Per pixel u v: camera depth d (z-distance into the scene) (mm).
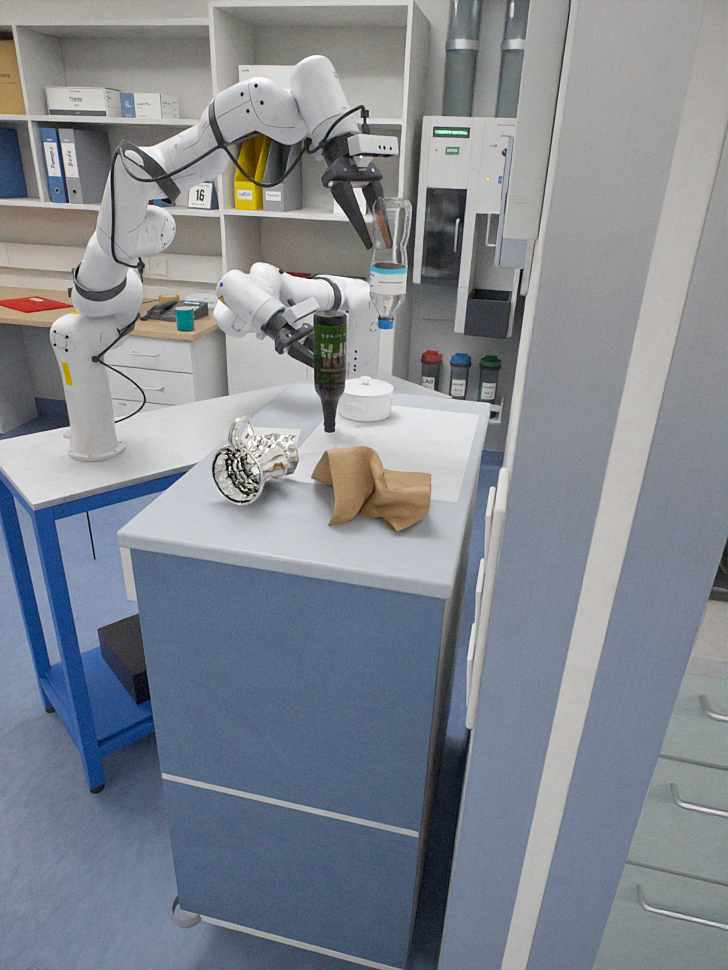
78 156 3115
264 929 1249
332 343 1176
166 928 1398
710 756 936
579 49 300
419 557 880
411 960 1358
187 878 1236
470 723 598
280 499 1017
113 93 3080
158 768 1762
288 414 1359
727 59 291
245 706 1011
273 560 871
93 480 1420
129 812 1641
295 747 1024
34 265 3658
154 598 961
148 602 967
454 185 2788
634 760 461
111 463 1501
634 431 368
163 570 935
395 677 921
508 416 3459
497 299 3166
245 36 2894
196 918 1274
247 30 2905
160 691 1040
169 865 1522
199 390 3084
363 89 2967
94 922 1404
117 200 1164
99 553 2698
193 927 1401
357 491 942
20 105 3177
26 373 3918
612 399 362
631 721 448
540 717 464
